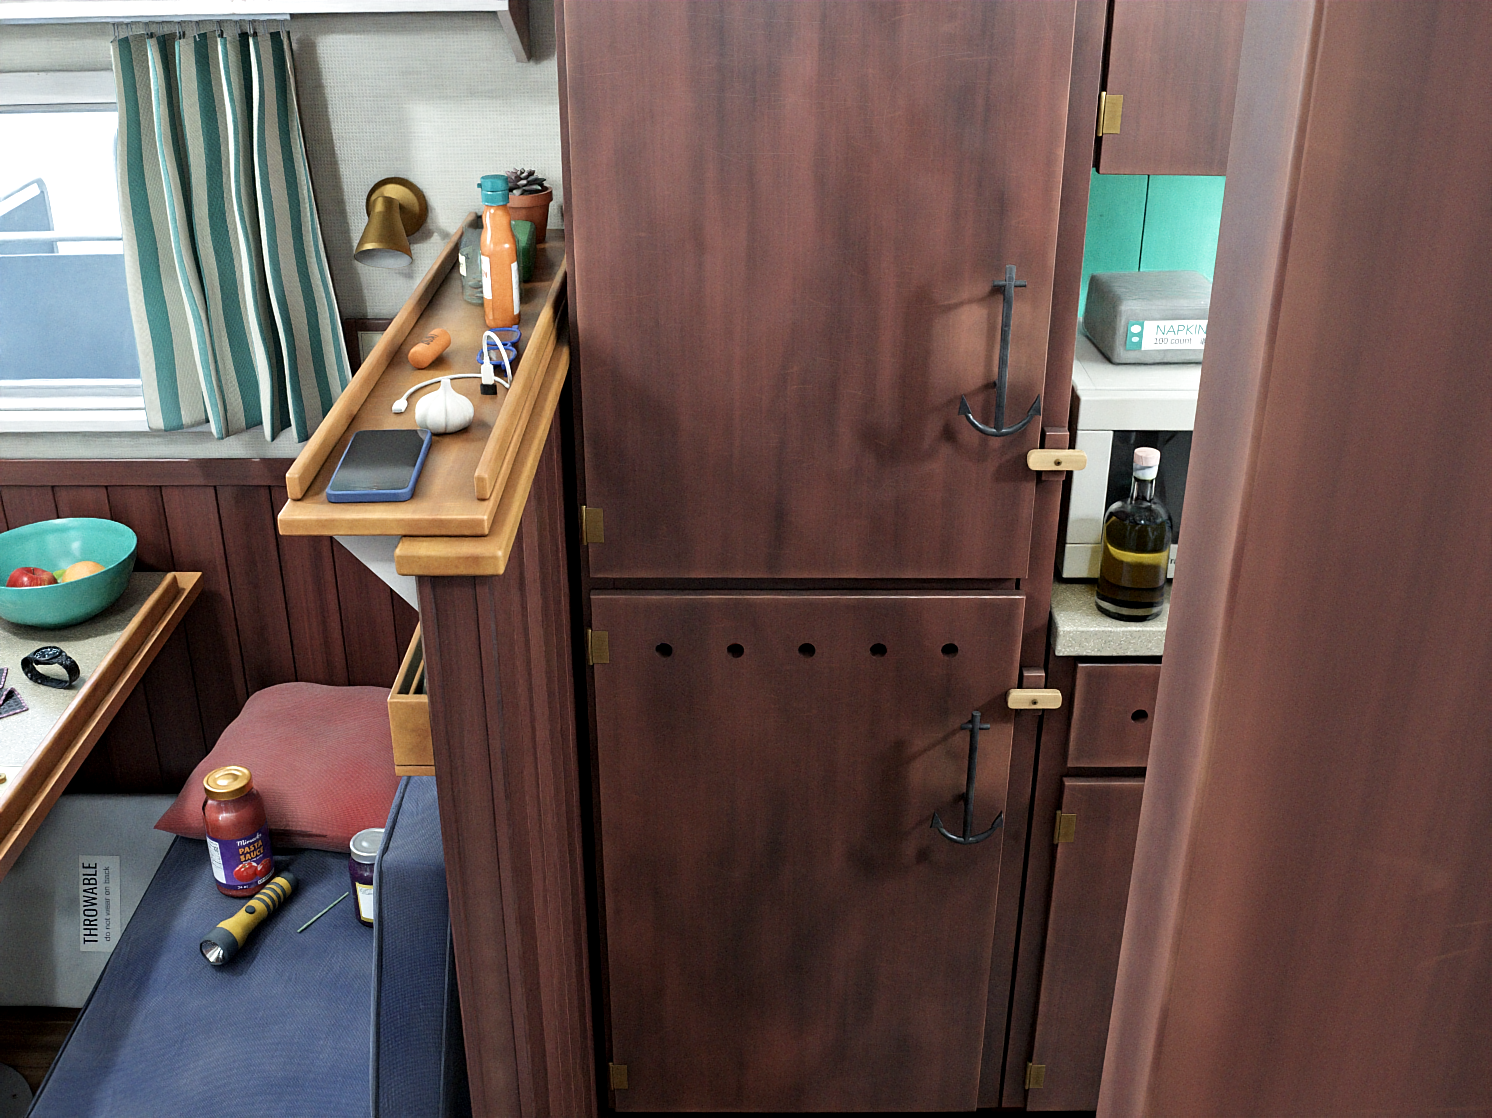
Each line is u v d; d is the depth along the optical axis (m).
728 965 2.118
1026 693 1.912
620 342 1.730
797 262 1.690
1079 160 1.661
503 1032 1.497
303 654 2.468
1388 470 0.223
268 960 1.955
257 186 2.008
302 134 2.110
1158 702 0.271
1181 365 1.969
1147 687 1.925
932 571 1.855
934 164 1.644
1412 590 0.231
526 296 1.852
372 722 2.240
